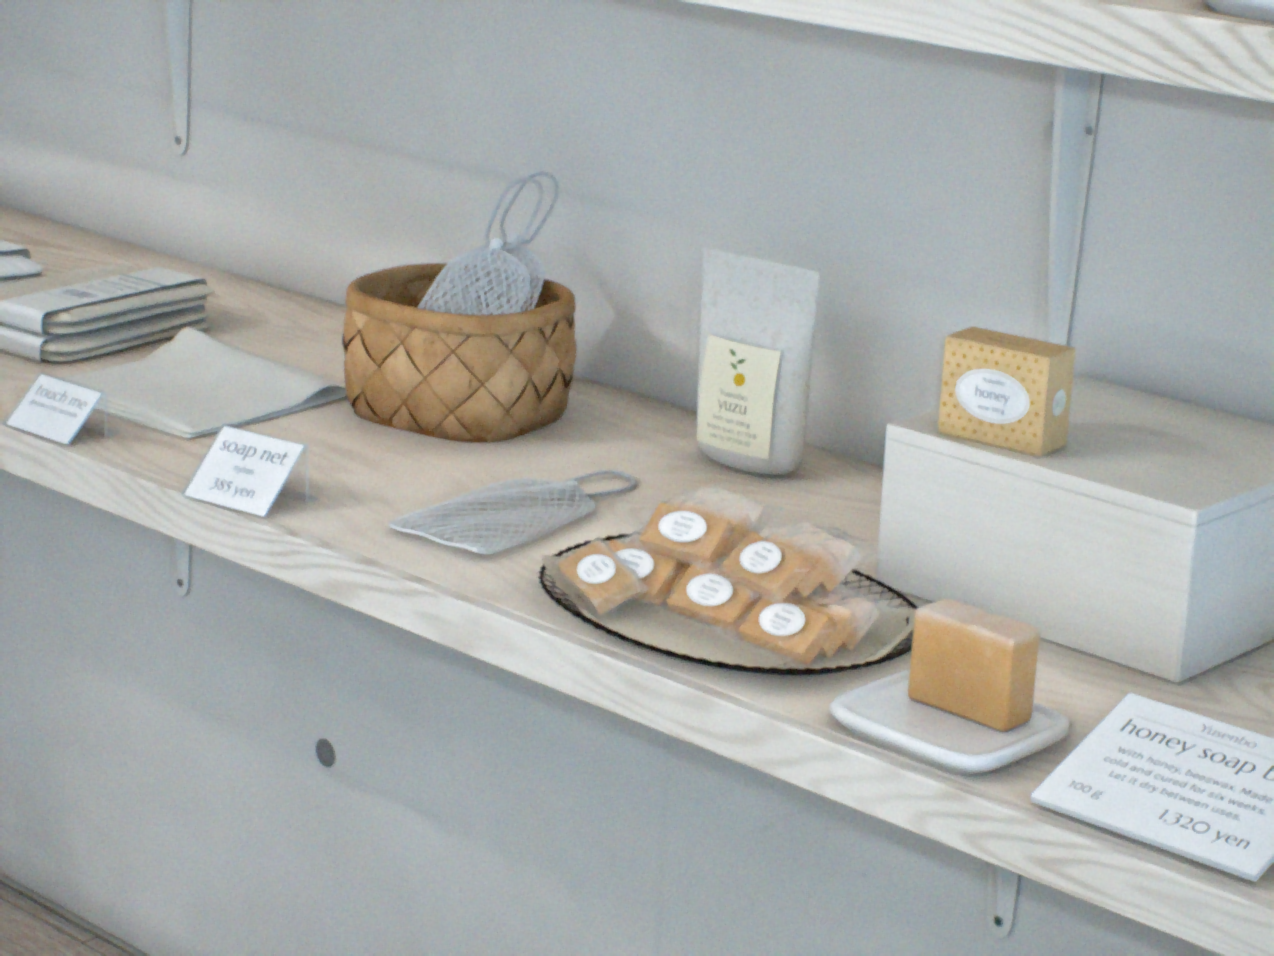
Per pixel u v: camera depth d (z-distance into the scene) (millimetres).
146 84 2478
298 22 2324
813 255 1995
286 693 2509
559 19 2120
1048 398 1651
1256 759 1422
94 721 2725
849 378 1994
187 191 2467
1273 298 1748
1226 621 1629
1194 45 1271
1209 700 1587
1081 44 1312
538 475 1931
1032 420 1657
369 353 2010
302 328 2278
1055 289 1849
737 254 1934
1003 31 1340
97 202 2560
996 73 1858
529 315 1979
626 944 2267
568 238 2158
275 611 2497
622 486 1915
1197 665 1616
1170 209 1787
